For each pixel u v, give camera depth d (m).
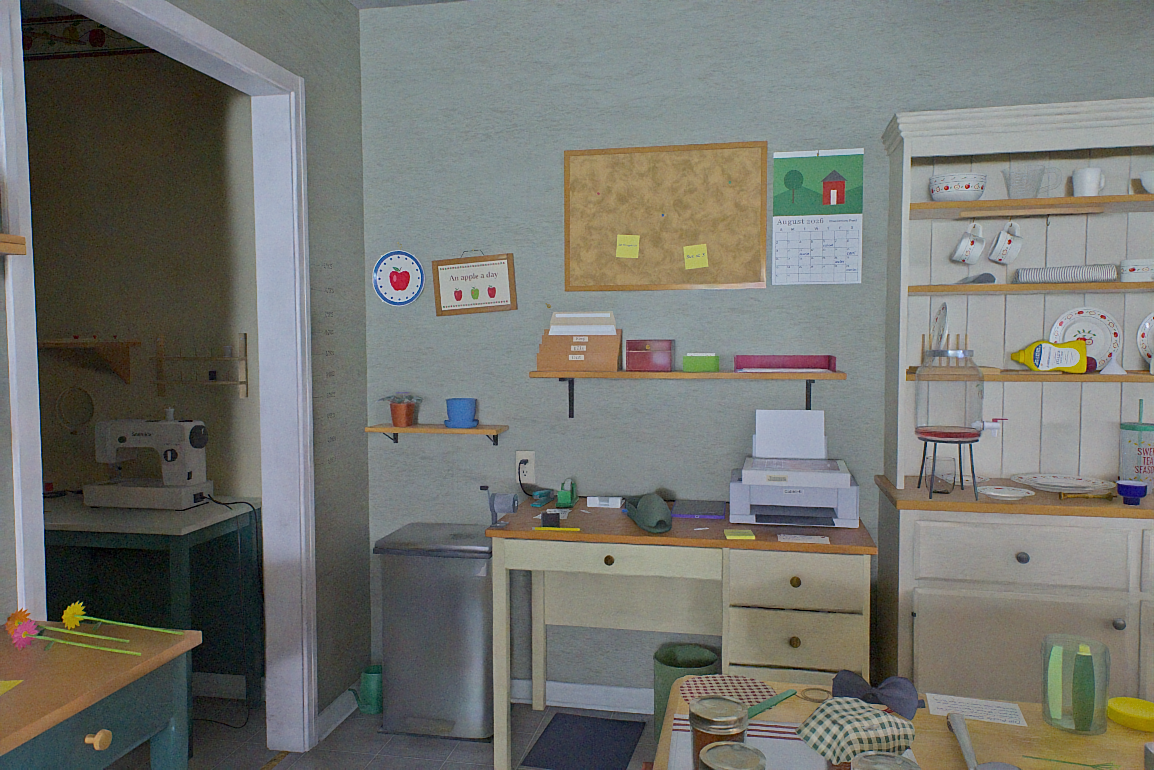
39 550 1.717
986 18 2.694
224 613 3.122
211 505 2.971
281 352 2.690
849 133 2.792
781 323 2.868
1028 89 2.682
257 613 3.071
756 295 2.879
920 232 2.754
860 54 2.772
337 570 2.963
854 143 2.791
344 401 3.002
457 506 3.133
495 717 2.592
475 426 3.010
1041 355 2.552
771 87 2.832
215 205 3.091
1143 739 1.208
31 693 1.326
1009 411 2.732
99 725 1.368
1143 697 2.315
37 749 1.252
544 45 2.973
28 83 3.212
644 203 2.917
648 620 2.976
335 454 2.941
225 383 3.058
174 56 2.282
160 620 3.176
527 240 3.025
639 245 2.928
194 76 3.078
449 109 3.054
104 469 3.244
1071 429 2.700
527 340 3.045
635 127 2.927
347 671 3.046
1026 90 2.683
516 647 3.119
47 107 3.202
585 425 3.021
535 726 2.923
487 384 3.084
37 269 3.251
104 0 1.908
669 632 3.004
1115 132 2.400
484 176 3.042
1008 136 2.454
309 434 2.734
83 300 3.220
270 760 2.705
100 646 1.521
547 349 2.897
